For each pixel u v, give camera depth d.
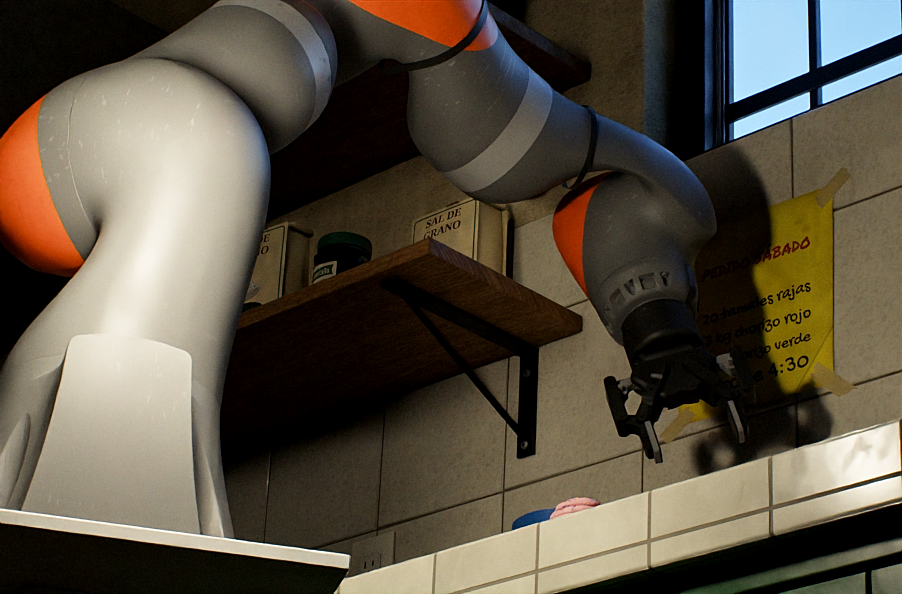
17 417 1.759
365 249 2.816
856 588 1.634
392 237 3.010
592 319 2.698
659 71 2.810
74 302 1.795
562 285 2.753
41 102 1.913
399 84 2.874
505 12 2.757
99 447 1.684
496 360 2.778
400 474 2.838
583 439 2.642
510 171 2.319
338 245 2.803
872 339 2.403
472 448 2.765
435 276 2.590
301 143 3.014
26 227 1.895
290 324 2.717
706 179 2.648
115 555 1.656
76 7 3.407
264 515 2.993
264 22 2.056
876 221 2.453
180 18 3.545
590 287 2.396
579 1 2.912
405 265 2.570
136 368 1.716
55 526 1.622
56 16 3.374
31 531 1.621
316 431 2.978
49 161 1.868
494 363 2.789
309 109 2.081
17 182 1.887
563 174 2.340
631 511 1.770
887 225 2.441
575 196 2.445
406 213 3.006
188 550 1.640
